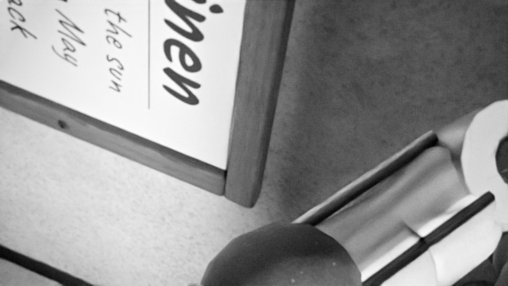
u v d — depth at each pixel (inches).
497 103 4.11
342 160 19.13
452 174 4.06
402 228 3.94
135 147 20.49
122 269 26.78
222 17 16.68
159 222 23.90
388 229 3.92
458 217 3.95
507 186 4.07
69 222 25.75
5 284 27.21
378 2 15.52
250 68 17.05
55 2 18.10
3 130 23.25
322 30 16.50
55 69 19.81
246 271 3.61
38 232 26.95
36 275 27.59
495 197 4.04
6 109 21.28
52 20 18.56
